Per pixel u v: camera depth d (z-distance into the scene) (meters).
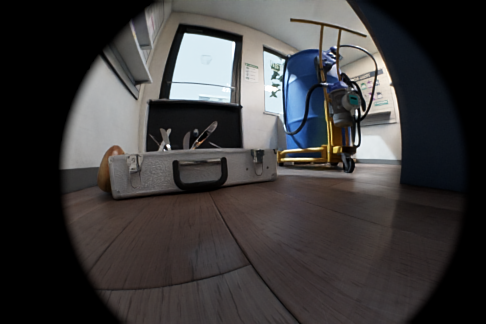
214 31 1.105
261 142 1.677
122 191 0.179
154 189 0.223
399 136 1.526
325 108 0.617
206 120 0.528
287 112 0.869
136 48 0.335
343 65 2.097
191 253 0.078
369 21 0.173
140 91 0.789
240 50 1.354
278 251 0.085
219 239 0.100
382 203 0.150
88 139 0.275
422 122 0.175
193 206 0.180
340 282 0.050
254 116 1.582
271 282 0.058
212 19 0.996
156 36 0.669
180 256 0.072
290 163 1.626
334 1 0.655
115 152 0.206
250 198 0.223
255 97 1.554
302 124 0.654
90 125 0.274
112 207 0.135
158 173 0.226
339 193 0.227
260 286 0.055
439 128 0.136
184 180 0.260
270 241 0.099
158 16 0.464
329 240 0.092
